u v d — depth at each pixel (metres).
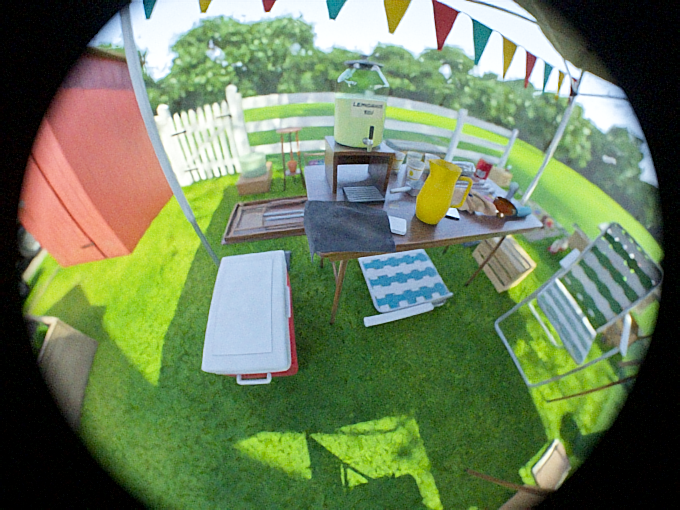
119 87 0.792
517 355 0.854
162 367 0.742
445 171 0.453
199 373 0.773
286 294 0.846
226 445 0.541
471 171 0.930
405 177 0.847
